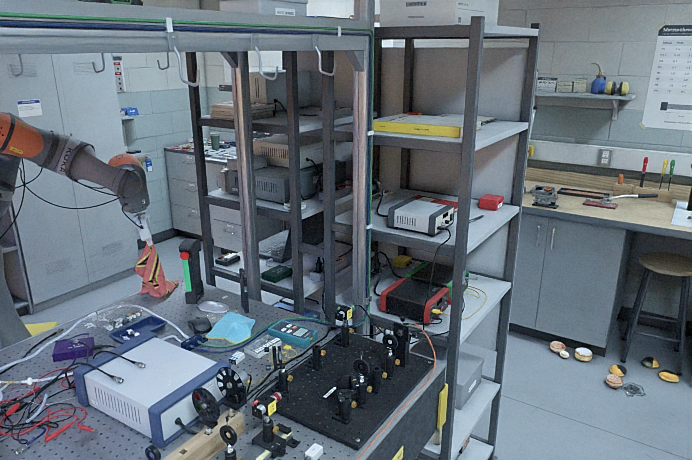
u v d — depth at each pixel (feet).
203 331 5.854
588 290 10.381
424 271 6.839
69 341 5.552
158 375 4.568
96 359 4.755
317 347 5.116
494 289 6.936
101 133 13.178
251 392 4.863
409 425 4.766
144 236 6.337
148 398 4.269
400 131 5.684
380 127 5.790
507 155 6.813
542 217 10.493
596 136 11.577
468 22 5.427
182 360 4.785
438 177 7.425
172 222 17.489
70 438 4.330
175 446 4.223
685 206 10.474
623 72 10.977
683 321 9.990
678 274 9.729
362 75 5.156
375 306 6.488
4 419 4.473
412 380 4.964
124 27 2.963
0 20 2.474
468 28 4.731
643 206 10.504
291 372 5.089
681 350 10.098
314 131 8.386
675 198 11.000
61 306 12.961
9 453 4.153
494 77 6.641
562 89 11.343
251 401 4.757
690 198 10.118
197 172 7.202
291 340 5.644
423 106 7.265
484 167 7.022
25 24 2.542
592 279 10.283
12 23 2.494
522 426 8.851
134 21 3.011
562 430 8.758
